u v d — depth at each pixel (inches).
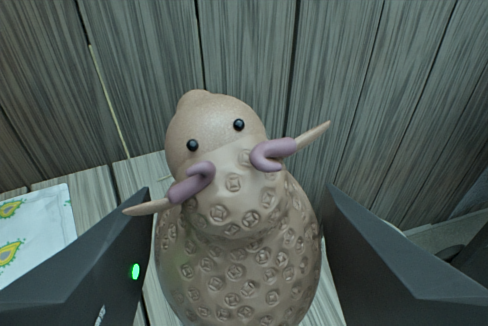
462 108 33.40
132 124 25.17
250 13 21.15
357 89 28.26
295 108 28.12
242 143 3.56
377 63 26.69
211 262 4.23
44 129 23.55
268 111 27.72
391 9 22.96
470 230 53.73
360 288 3.90
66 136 24.49
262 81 25.41
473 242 41.71
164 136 26.76
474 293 2.96
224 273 4.23
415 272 3.21
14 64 19.40
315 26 22.86
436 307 2.69
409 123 33.43
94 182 16.37
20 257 14.89
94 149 26.01
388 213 46.47
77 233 15.30
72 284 3.18
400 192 43.05
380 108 30.75
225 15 20.86
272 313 4.48
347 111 29.92
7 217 15.73
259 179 3.51
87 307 3.38
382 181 40.37
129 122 24.98
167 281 4.71
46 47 19.27
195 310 4.56
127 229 4.06
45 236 15.26
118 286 3.97
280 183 3.63
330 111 29.40
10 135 23.00
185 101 3.74
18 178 25.98
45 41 18.97
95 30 19.36
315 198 38.92
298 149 3.74
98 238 3.79
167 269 4.63
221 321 4.51
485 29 25.96
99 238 3.79
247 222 3.63
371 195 41.81
